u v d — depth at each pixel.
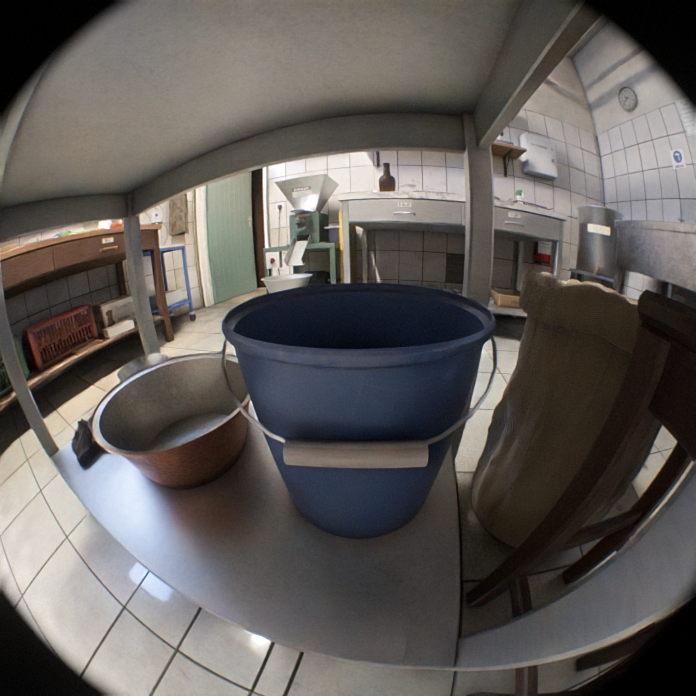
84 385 0.950
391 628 0.144
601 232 1.115
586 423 0.234
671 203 0.494
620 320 0.175
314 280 2.006
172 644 0.151
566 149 1.221
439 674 0.149
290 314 0.325
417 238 1.939
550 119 1.133
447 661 0.098
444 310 0.294
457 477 0.568
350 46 0.132
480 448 0.653
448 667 0.092
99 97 0.076
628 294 1.220
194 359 0.461
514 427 0.368
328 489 0.198
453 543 0.231
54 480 0.367
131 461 0.233
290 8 0.066
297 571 0.208
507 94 0.129
